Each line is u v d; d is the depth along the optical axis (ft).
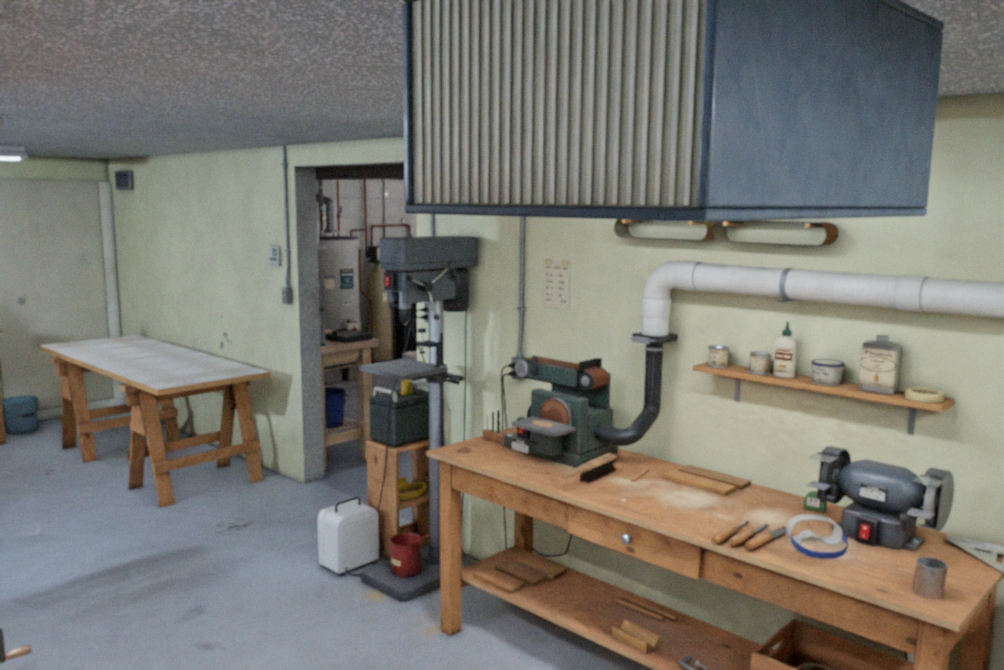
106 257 22.993
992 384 8.230
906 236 8.635
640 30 2.498
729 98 2.406
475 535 13.901
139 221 21.837
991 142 8.001
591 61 2.624
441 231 13.642
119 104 9.506
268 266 17.561
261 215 17.527
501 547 13.488
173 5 4.595
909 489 8.015
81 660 10.773
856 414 9.207
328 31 5.273
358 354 18.756
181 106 9.662
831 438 9.437
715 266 9.758
